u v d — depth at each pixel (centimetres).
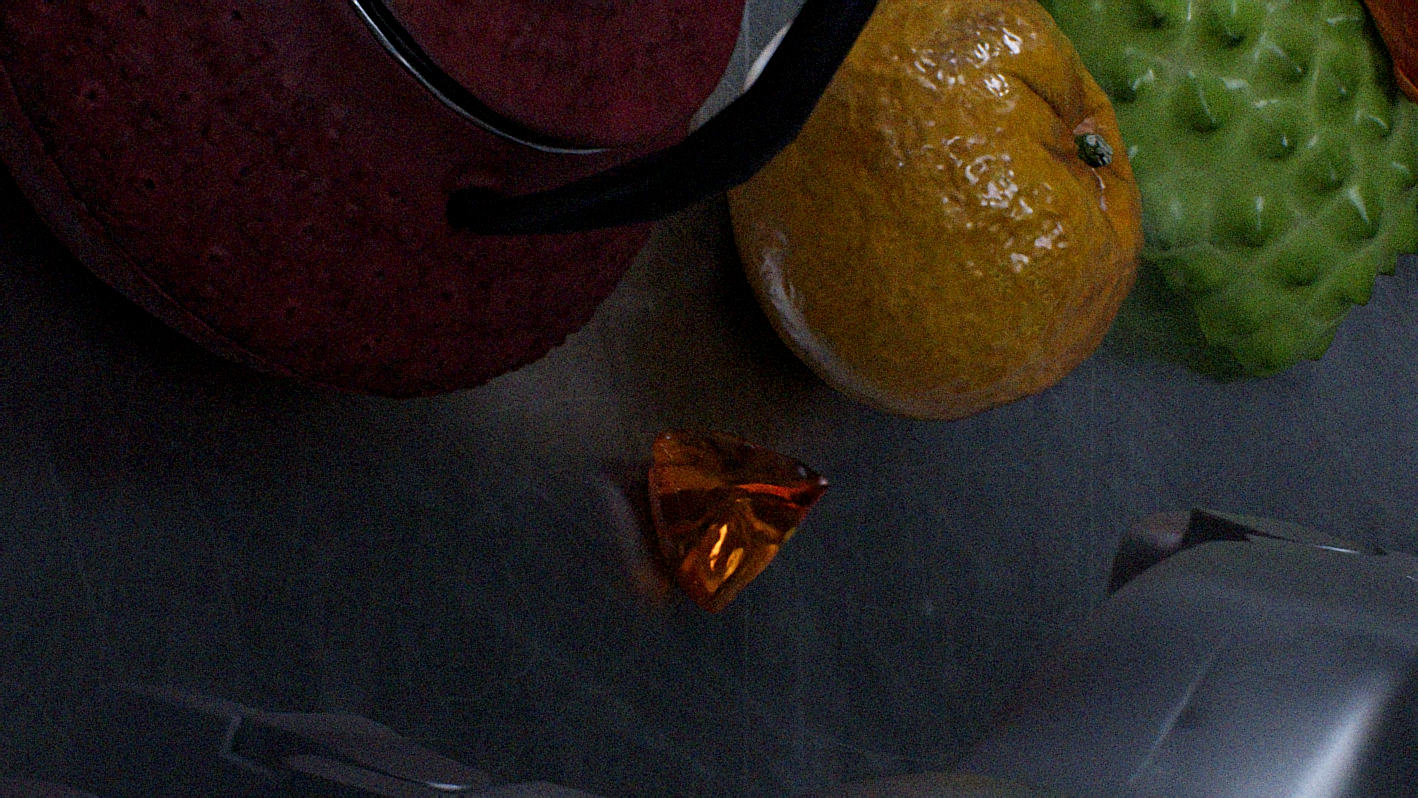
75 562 34.1
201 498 35.9
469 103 32.3
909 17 42.5
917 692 46.3
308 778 24.3
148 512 35.2
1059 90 43.0
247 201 32.1
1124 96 52.7
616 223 31.5
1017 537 49.6
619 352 42.7
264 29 31.5
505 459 40.3
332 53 31.8
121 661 34.3
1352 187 54.4
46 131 31.8
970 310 42.2
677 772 41.5
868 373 43.3
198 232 32.2
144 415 35.5
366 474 38.2
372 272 33.1
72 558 34.1
